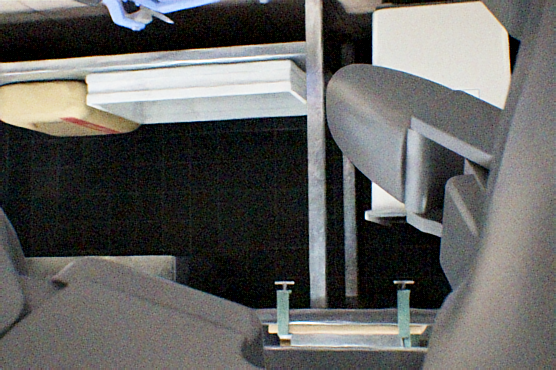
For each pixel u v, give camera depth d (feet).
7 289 0.284
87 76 7.922
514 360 0.172
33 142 10.263
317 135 7.246
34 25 8.725
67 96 8.134
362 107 0.575
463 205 0.478
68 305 0.277
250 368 0.251
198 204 9.722
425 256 9.092
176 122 9.860
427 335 8.953
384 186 0.584
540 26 0.247
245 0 7.973
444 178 0.565
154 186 9.862
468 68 6.992
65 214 10.093
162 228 9.800
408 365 2.748
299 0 7.995
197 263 7.991
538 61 0.228
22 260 0.359
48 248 10.109
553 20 0.235
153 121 9.089
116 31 9.001
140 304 0.275
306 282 9.368
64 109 8.138
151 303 0.276
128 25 7.006
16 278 0.288
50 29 8.886
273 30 9.047
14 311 0.275
